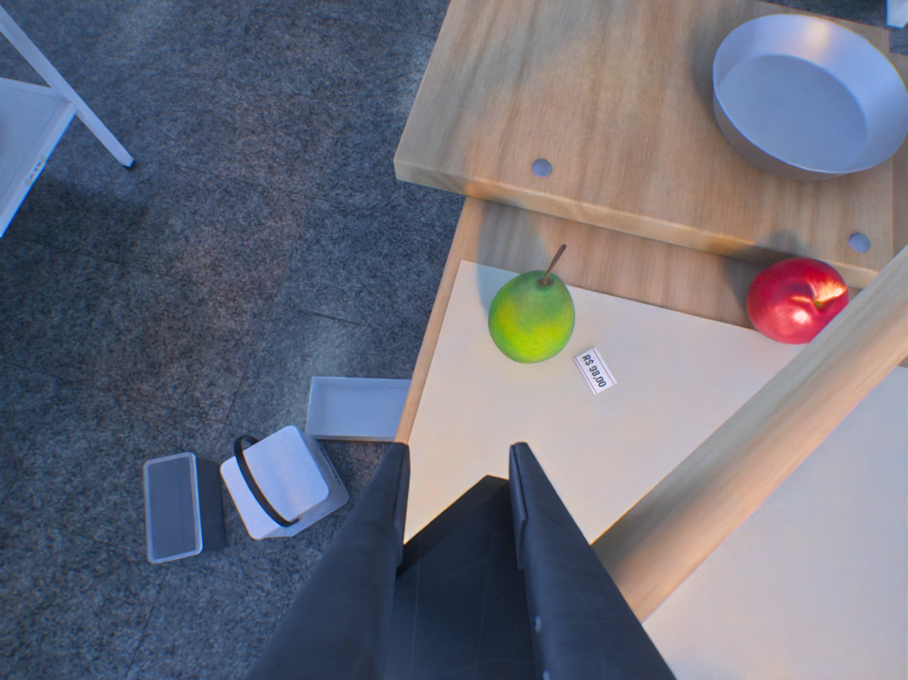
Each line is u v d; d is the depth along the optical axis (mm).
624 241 477
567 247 474
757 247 448
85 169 1481
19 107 1230
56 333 1328
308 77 1595
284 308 1360
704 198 458
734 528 147
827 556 395
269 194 1465
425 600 122
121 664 1102
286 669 85
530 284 361
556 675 87
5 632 1115
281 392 1292
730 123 449
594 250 474
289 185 1475
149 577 1156
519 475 134
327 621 93
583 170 465
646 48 510
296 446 1051
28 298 1356
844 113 487
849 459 418
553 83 494
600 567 106
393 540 118
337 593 99
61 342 1321
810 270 400
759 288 419
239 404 1281
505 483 147
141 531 1186
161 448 1244
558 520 118
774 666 371
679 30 518
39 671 1094
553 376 435
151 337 1329
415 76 1603
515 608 124
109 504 1202
